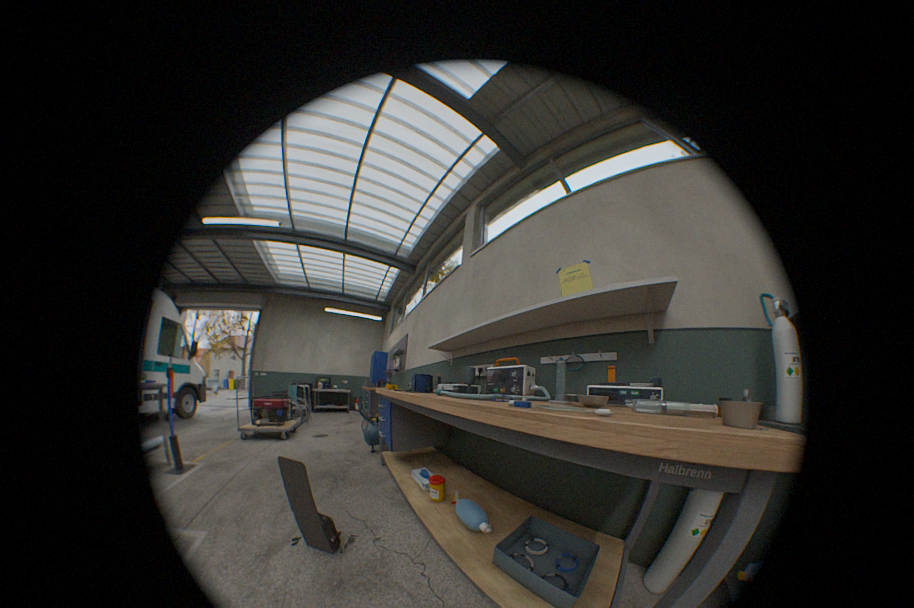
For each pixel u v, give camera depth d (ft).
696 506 0.692
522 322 2.923
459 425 1.560
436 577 1.614
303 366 12.259
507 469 3.685
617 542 1.482
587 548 1.402
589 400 1.181
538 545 1.822
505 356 3.859
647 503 1.327
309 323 12.134
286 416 5.621
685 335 1.172
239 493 1.353
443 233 7.288
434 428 4.835
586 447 0.717
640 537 1.346
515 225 3.410
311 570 1.011
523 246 3.310
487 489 3.570
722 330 0.693
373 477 4.339
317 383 12.639
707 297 0.776
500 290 3.974
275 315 9.291
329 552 1.475
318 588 0.808
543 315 2.517
